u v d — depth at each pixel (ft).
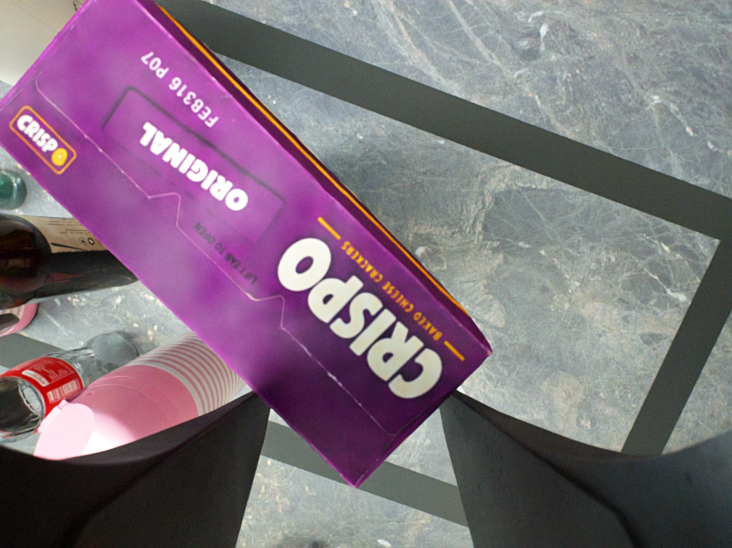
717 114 1.111
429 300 0.366
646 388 1.202
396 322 0.368
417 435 1.234
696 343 1.183
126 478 0.194
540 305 1.181
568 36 1.096
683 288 1.167
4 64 0.664
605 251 1.159
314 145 1.143
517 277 1.173
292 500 1.266
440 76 1.115
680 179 1.133
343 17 1.103
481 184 1.145
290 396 0.380
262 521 1.276
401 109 1.126
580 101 1.115
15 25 0.621
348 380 0.374
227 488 0.326
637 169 1.131
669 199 1.139
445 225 1.160
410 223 1.162
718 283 1.162
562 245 1.160
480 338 0.371
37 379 0.877
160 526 0.222
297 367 0.379
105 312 1.210
